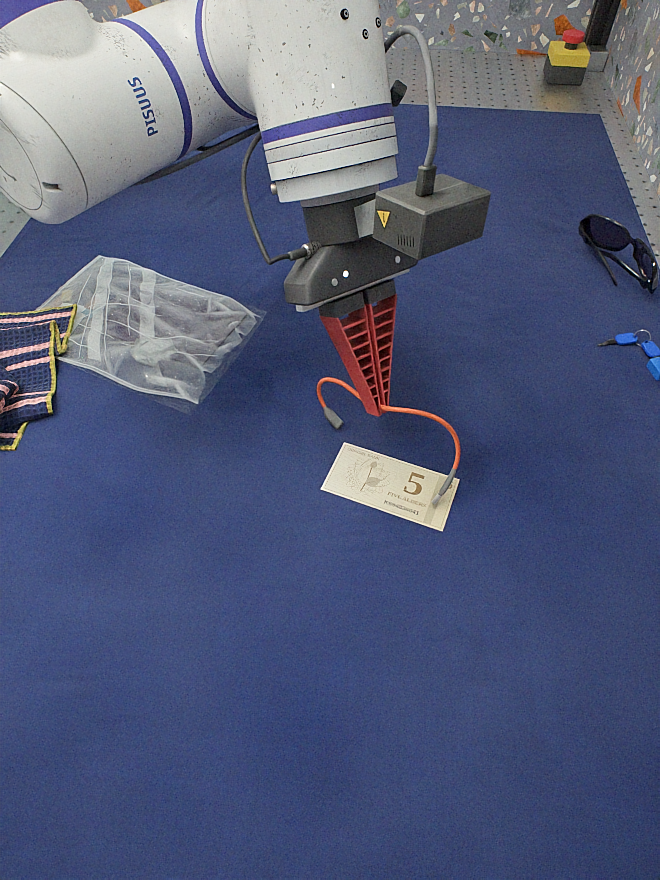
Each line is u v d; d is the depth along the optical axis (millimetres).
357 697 463
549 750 441
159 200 906
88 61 392
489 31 1255
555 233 859
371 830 409
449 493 580
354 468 597
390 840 406
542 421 639
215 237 846
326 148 410
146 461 602
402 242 392
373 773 431
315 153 413
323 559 536
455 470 558
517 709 459
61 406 647
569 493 582
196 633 493
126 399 654
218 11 409
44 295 764
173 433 625
